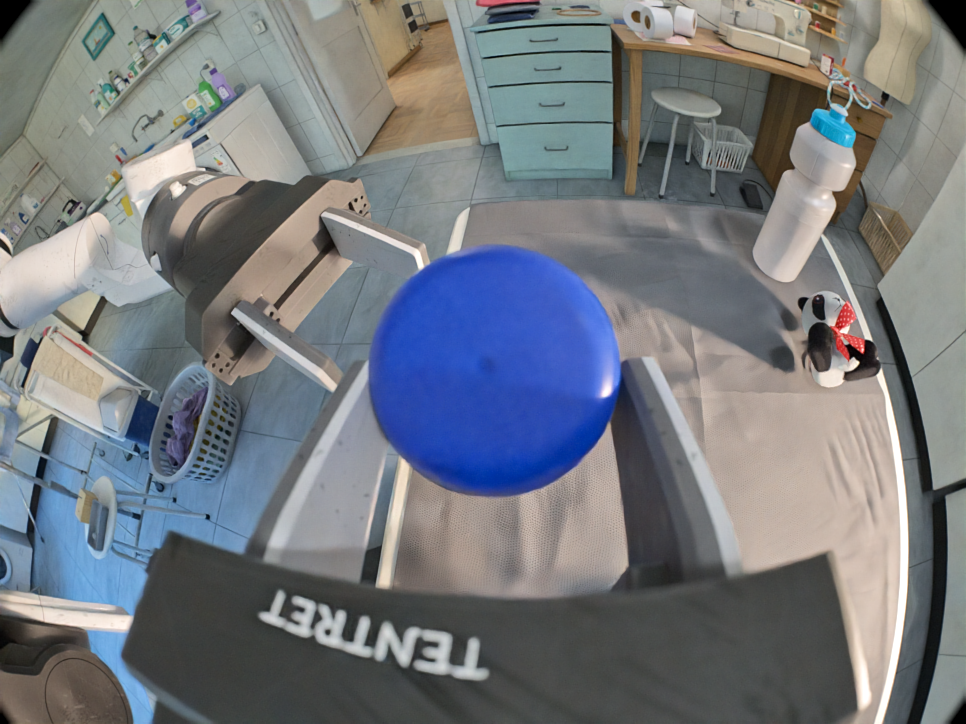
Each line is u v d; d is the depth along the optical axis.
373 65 2.130
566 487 0.317
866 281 1.046
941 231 0.474
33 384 0.832
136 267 0.230
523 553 0.298
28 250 0.136
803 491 0.256
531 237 0.461
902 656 0.379
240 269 0.138
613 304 0.392
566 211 0.471
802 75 0.677
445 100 2.420
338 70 1.740
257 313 0.141
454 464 0.075
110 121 1.408
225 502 1.206
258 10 1.045
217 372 0.151
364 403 0.083
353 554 0.072
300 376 1.398
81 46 0.687
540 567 0.289
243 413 1.382
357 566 0.074
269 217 0.152
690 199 1.433
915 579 0.499
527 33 0.979
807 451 0.270
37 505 1.563
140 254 0.242
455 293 0.077
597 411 0.071
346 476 0.073
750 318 0.348
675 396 0.330
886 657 0.131
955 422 0.476
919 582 0.483
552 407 0.072
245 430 1.340
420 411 0.076
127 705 0.107
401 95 2.714
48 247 0.146
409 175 1.914
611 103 1.196
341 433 0.071
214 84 1.292
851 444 0.256
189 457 1.047
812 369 0.282
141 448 1.456
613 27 0.975
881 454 0.237
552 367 0.072
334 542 0.065
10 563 1.009
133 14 0.722
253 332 0.148
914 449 0.702
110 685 0.105
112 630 0.154
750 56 0.759
